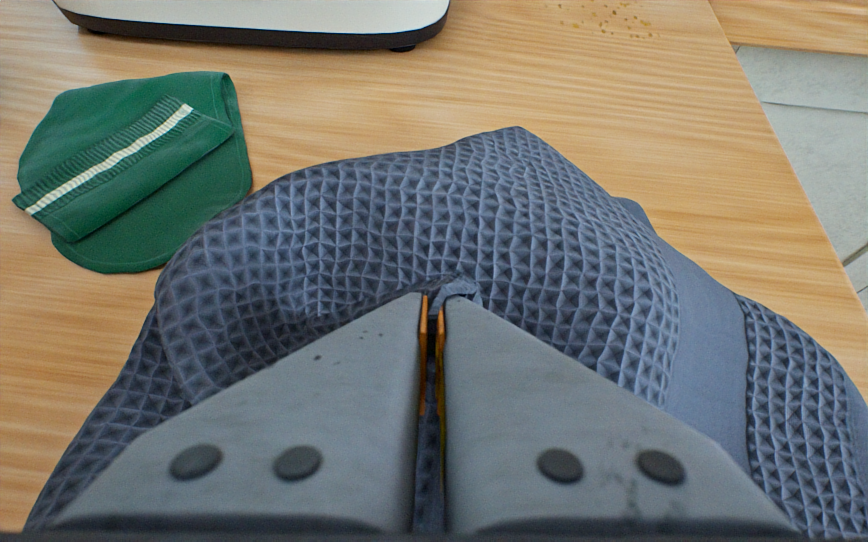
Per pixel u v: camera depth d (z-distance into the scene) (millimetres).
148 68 267
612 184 224
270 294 144
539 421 50
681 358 142
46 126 226
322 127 241
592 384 60
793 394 155
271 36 270
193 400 110
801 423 152
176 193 206
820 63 425
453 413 57
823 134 496
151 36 274
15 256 185
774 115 484
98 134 224
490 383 60
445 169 151
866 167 525
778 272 195
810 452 148
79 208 191
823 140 502
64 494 104
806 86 445
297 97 256
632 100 266
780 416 152
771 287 190
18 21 292
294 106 251
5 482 137
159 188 207
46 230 194
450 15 318
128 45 281
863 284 697
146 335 139
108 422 121
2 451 142
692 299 154
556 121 252
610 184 224
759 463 146
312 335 145
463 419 53
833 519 137
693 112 261
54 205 193
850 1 356
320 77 268
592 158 234
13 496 135
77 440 118
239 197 202
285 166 222
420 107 255
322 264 152
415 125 245
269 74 268
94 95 232
